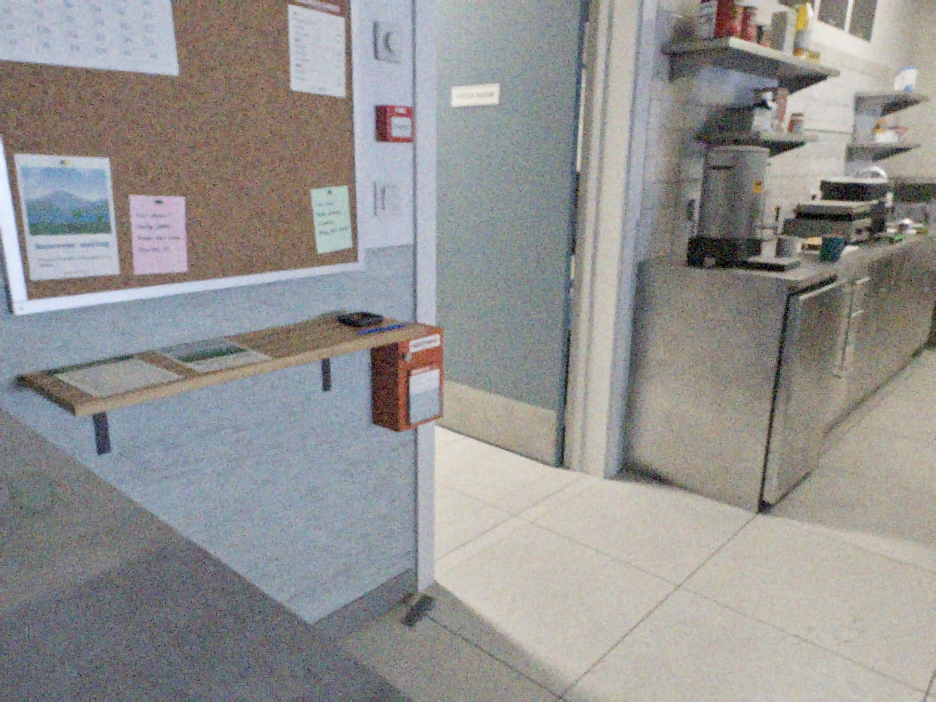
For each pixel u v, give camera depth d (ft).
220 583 2.001
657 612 6.992
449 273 10.865
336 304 5.818
